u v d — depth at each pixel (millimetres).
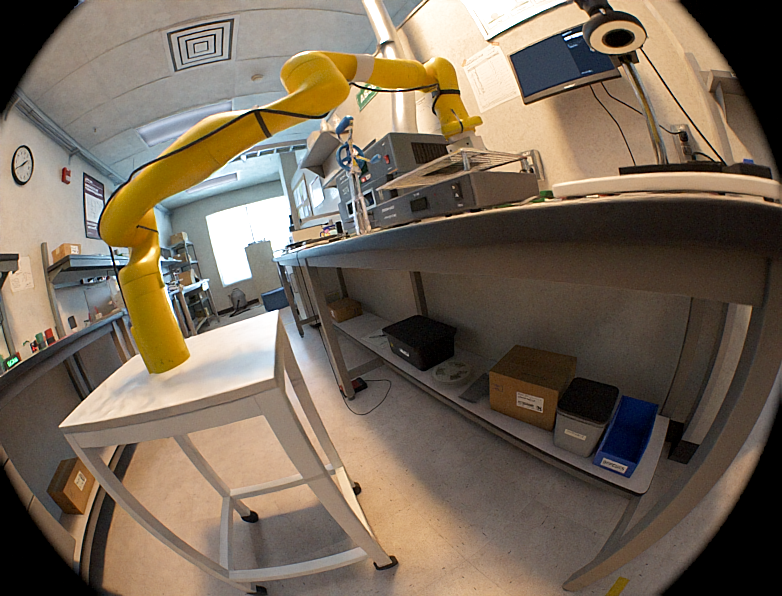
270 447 1088
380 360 1486
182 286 2736
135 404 225
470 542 476
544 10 361
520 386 693
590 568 142
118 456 700
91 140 1038
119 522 361
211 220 4902
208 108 1843
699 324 293
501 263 288
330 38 1446
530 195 362
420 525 589
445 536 524
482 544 455
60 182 761
